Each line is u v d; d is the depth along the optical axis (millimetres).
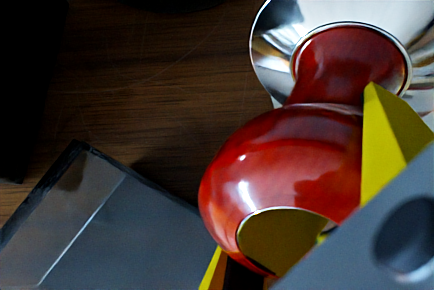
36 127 351
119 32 361
